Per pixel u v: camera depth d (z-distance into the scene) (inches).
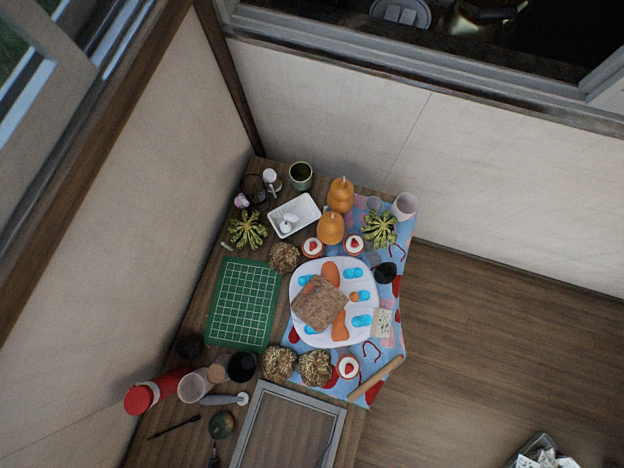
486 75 24.23
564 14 30.30
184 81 23.42
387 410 56.59
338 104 30.10
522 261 56.65
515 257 55.78
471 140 29.03
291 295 34.93
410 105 27.13
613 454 54.59
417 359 58.88
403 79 24.58
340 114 31.52
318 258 36.36
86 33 17.75
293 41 25.45
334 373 33.83
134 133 20.07
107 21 17.76
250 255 37.42
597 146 24.92
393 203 36.72
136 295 25.74
